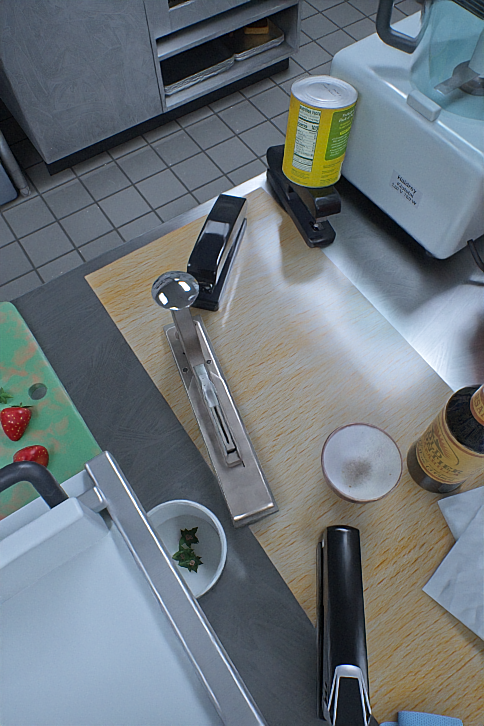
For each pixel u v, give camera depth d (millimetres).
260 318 652
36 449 545
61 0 1529
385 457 535
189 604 395
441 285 674
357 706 410
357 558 472
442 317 652
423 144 580
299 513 544
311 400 601
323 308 657
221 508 550
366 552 525
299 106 593
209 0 1838
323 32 2402
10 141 2108
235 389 608
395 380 611
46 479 397
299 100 588
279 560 523
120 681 384
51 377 609
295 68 2288
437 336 640
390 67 607
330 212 662
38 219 1919
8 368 615
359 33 2394
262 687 477
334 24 2430
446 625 495
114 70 1780
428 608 502
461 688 472
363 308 656
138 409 602
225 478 533
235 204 670
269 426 587
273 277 680
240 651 490
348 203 739
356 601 451
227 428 552
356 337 637
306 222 704
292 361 624
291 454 572
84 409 603
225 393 576
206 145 2080
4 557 350
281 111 2164
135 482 564
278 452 574
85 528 385
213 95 2168
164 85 2027
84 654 393
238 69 2105
